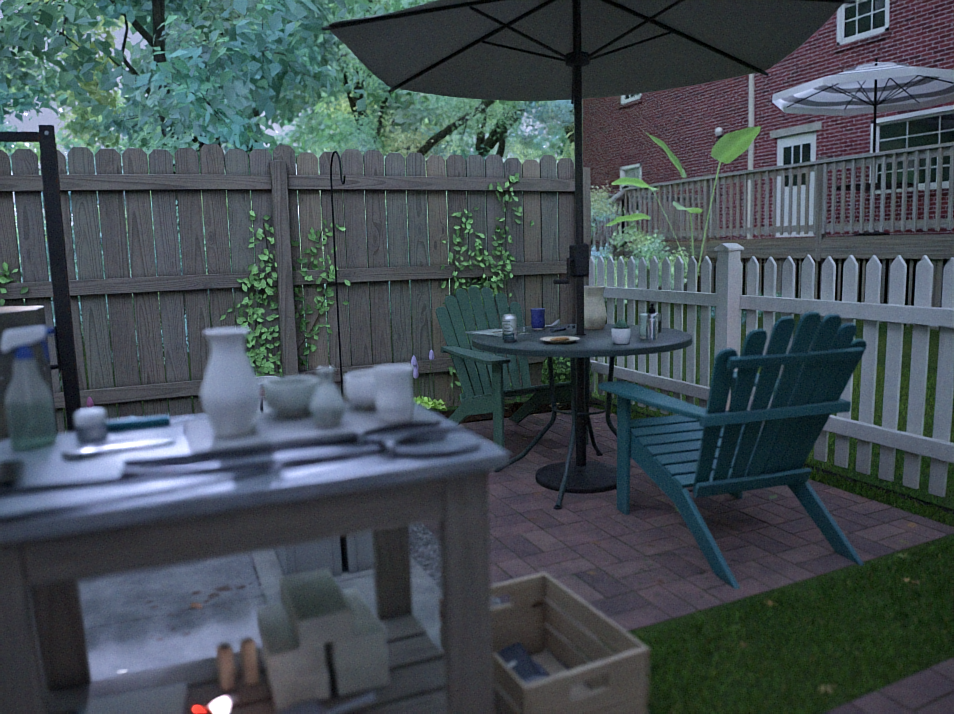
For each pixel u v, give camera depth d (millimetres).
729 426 2503
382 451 1299
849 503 3112
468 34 3445
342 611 1504
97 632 2179
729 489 2643
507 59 3800
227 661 1540
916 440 3061
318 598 1563
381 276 4843
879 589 2320
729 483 2624
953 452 2909
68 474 1252
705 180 11007
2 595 1051
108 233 4187
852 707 1719
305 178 4565
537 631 2012
